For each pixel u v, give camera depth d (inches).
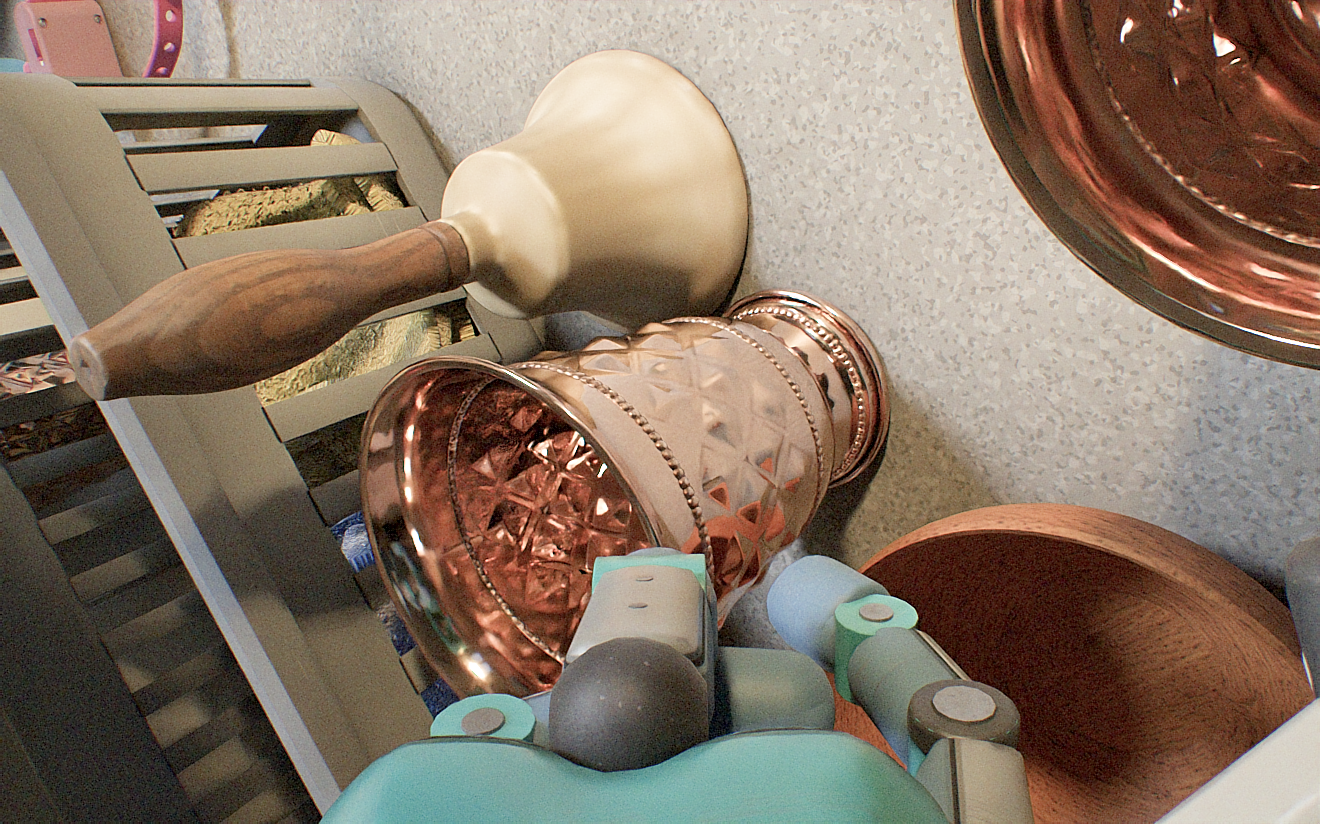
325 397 11.45
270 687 9.67
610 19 11.83
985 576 10.45
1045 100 5.20
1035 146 5.15
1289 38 7.15
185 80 12.58
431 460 9.77
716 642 6.41
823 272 11.26
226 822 20.54
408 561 9.87
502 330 13.62
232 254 11.32
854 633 6.86
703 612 5.07
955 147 9.97
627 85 11.47
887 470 11.59
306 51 15.14
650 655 4.03
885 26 9.99
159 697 16.12
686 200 11.29
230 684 21.38
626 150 11.09
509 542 10.49
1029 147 5.14
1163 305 4.95
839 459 11.37
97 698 15.64
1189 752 10.18
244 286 8.39
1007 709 5.95
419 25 13.63
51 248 9.72
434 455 9.76
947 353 10.70
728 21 10.96
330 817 3.79
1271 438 9.14
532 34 12.57
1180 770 10.23
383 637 10.85
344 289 9.08
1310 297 4.82
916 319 10.79
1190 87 6.18
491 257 10.49
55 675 15.43
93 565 20.45
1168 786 10.30
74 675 15.57
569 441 11.04
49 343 16.67
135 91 11.50
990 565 10.32
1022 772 5.68
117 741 15.62
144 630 16.29
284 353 8.66
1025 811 5.35
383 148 13.39
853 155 10.61
